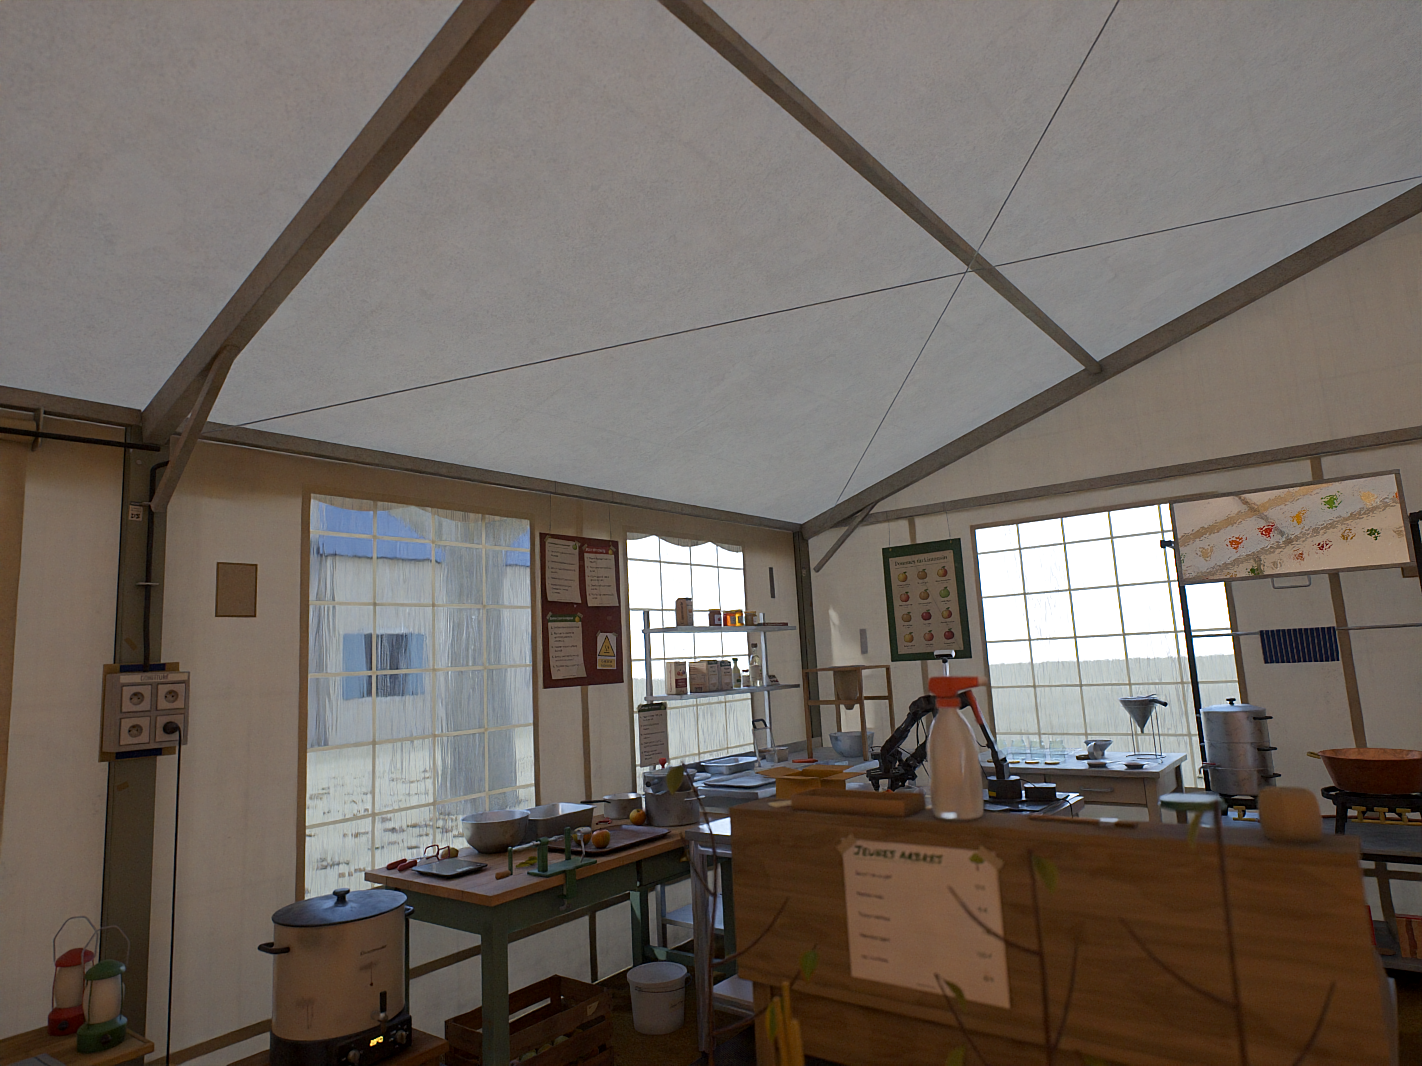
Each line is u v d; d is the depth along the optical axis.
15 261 2.115
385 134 1.981
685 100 2.282
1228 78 2.841
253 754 2.934
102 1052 2.124
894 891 1.600
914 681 5.353
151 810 2.621
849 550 5.710
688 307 3.124
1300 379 4.260
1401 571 3.960
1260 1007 1.248
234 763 2.884
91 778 2.556
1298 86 2.998
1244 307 4.434
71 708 2.540
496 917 2.701
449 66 1.853
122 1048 2.142
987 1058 1.500
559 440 3.769
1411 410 3.989
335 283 2.515
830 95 2.434
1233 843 1.292
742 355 3.537
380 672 3.334
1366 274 4.137
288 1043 2.370
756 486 4.981
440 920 2.866
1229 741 3.904
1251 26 2.645
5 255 2.090
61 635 2.545
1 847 2.359
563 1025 2.960
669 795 3.598
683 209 2.652
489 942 2.687
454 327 2.848
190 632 2.826
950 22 2.298
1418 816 3.851
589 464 4.080
